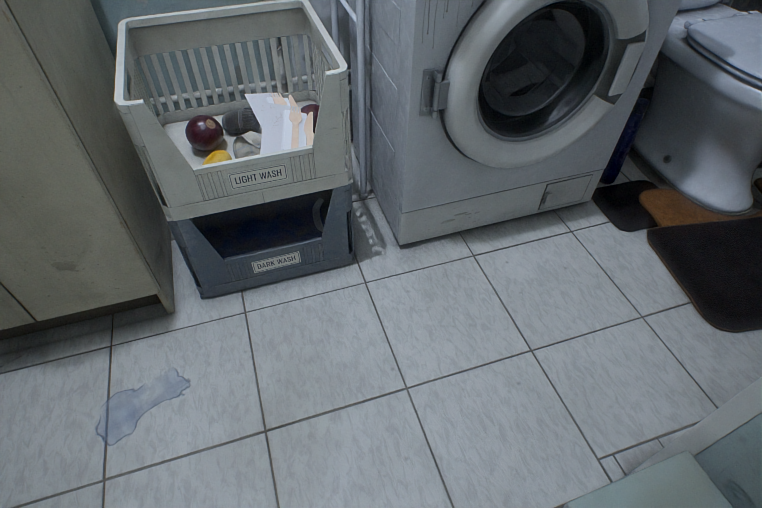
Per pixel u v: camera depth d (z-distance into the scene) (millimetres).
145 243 1024
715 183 1381
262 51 1136
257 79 1181
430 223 1247
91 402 995
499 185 1220
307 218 1327
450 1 831
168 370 1046
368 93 1226
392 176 1188
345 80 874
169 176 891
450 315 1148
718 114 1245
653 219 1368
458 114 965
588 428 967
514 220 1367
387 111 1106
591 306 1169
